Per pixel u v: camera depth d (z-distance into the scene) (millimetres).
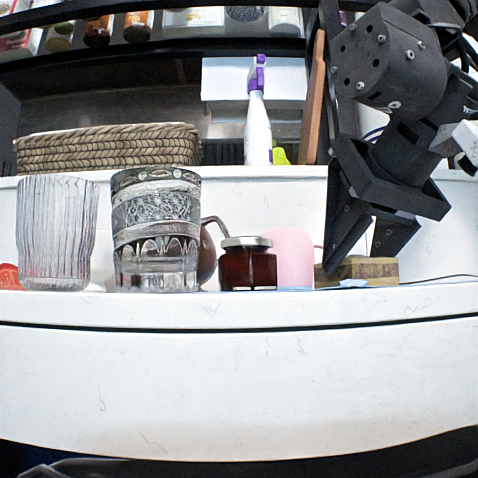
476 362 268
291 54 1006
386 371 267
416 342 270
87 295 267
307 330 275
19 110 2703
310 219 672
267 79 1011
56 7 755
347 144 311
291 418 260
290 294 270
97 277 495
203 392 262
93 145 685
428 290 272
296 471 163
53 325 271
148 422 257
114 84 2489
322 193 680
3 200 665
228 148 3815
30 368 260
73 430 254
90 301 266
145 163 691
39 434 252
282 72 1015
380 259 332
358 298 271
